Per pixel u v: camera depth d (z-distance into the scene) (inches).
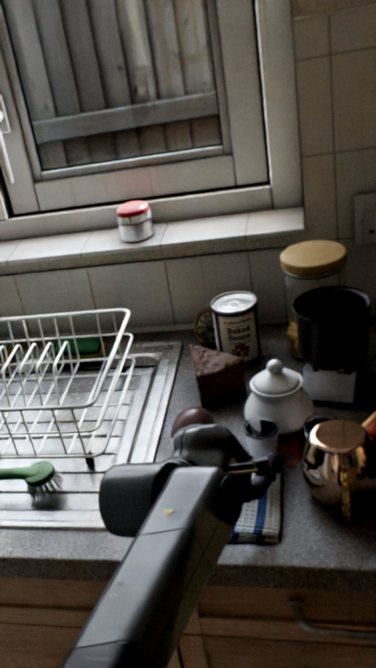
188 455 34.34
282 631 40.63
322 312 46.48
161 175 55.85
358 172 48.30
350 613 39.06
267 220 53.13
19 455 48.43
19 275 58.74
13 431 49.17
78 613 44.11
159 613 24.90
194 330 54.07
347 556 35.55
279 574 36.20
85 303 58.69
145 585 25.44
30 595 44.79
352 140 47.33
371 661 40.19
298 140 51.65
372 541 35.98
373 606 38.39
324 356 43.91
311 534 37.20
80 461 46.57
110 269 56.52
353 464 36.31
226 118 52.86
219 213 55.86
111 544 39.67
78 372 55.75
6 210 60.46
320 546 36.43
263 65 49.62
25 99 56.02
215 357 48.01
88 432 43.98
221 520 28.68
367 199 48.65
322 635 40.04
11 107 55.86
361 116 46.45
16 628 46.41
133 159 56.20
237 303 50.10
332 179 48.94
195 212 56.27
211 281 55.01
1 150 55.68
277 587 36.71
